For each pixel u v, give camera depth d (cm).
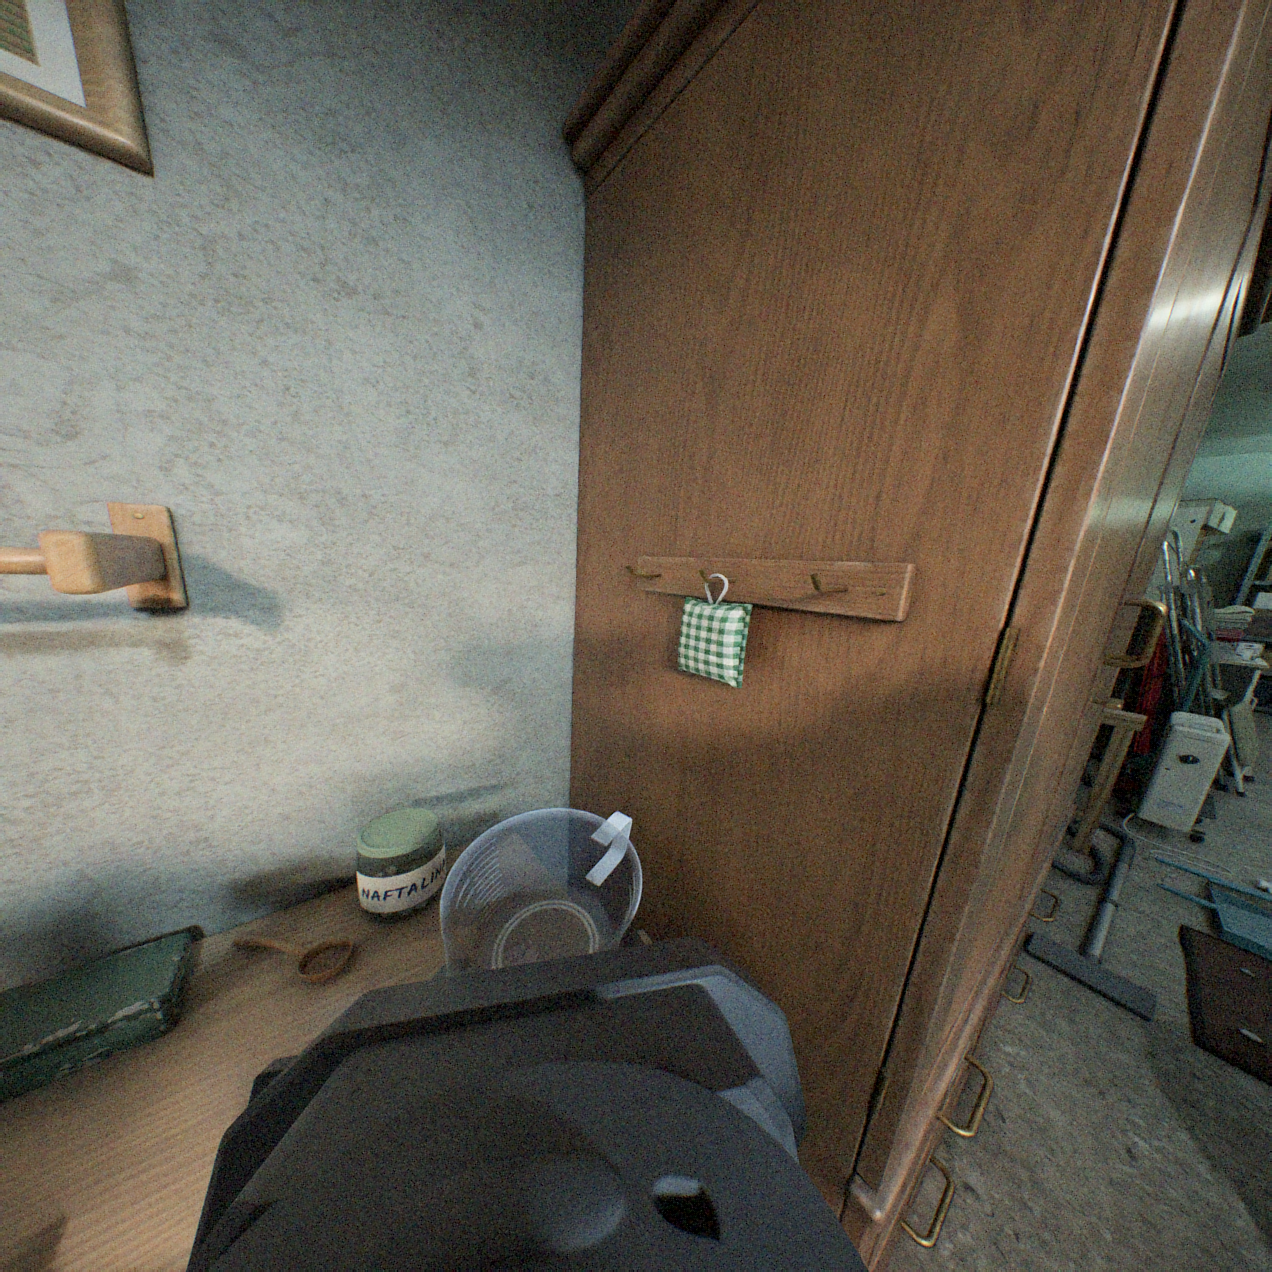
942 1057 42.0
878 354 28.3
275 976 40.0
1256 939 124.1
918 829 29.4
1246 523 390.2
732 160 35.0
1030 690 24.3
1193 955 117.2
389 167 39.5
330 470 41.9
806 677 34.8
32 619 32.9
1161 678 247.0
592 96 42.9
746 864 41.9
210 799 42.0
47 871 36.4
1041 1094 84.9
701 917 47.8
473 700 56.3
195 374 35.1
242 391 37.0
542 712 63.4
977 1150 76.2
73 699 35.1
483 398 48.8
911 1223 67.3
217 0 31.6
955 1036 45.9
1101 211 20.3
